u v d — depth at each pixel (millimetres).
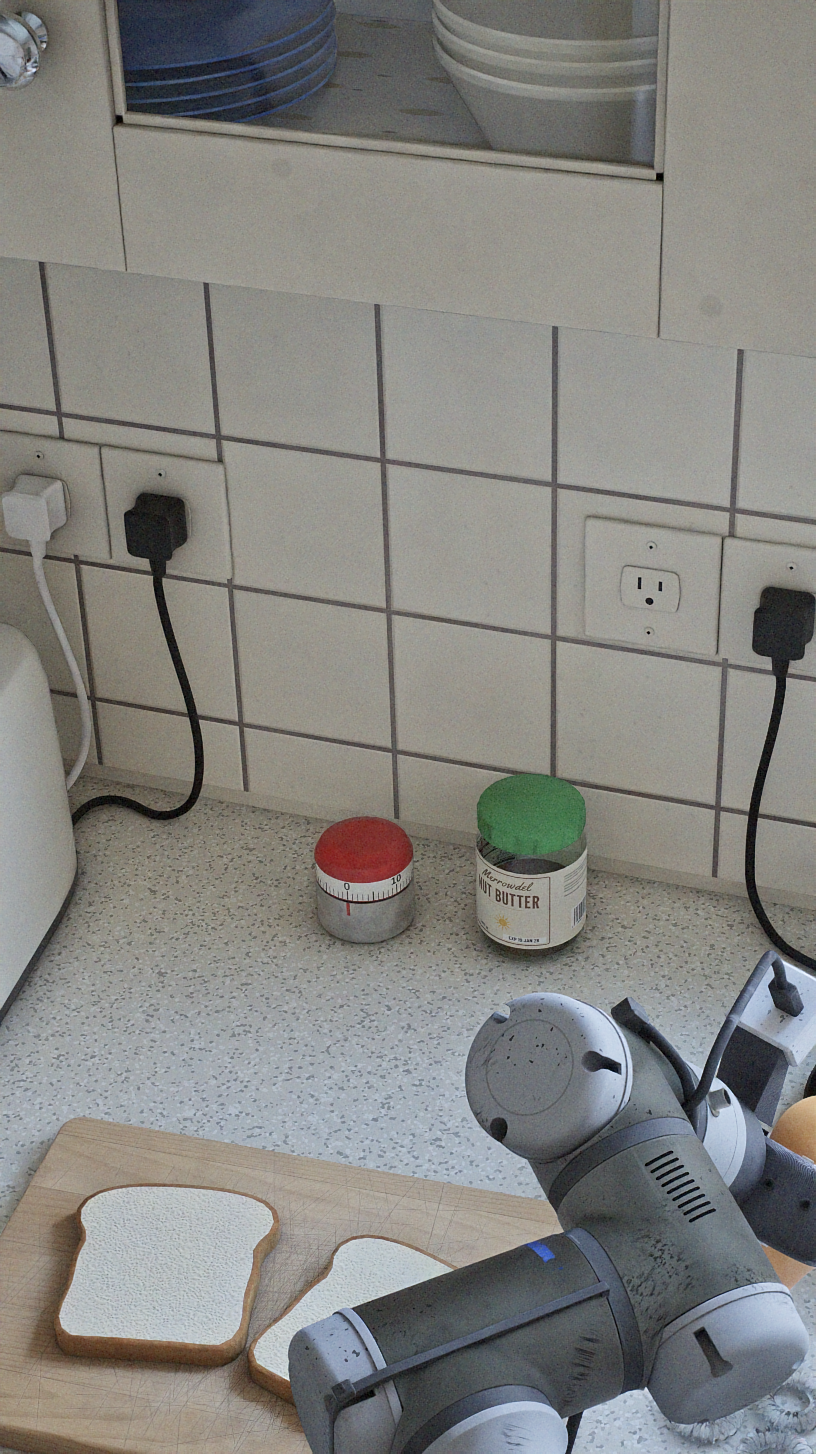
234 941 1642
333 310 1531
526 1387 912
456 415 1543
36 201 1180
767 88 1039
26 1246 1406
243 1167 1450
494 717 1658
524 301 1127
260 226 1150
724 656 1567
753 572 1528
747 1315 939
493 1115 990
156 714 1750
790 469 1490
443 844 1719
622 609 1573
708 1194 971
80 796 1774
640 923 1646
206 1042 1564
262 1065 1546
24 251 1197
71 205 1175
